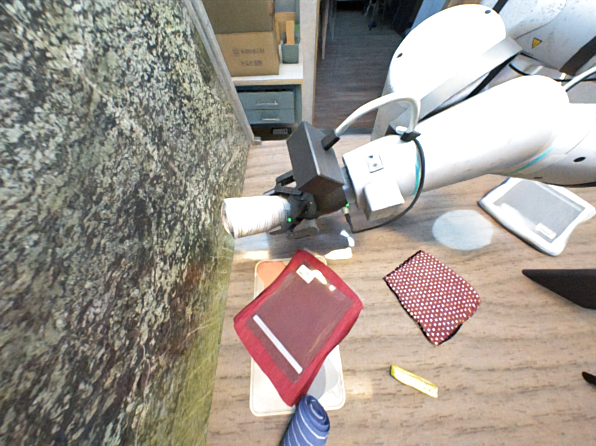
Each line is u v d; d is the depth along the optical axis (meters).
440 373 0.350
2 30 0.115
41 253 0.128
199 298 0.313
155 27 0.240
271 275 0.442
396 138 0.166
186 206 0.289
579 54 0.221
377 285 0.426
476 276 0.430
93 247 0.159
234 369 0.361
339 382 0.346
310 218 0.235
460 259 0.449
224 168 0.437
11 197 0.115
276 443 0.312
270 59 0.824
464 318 0.378
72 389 0.141
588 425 0.312
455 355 0.362
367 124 1.942
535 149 0.136
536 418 0.318
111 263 0.173
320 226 0.501
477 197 0.531
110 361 0.169
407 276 0.419
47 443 0.127
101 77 0.171
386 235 0.484
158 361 0.223
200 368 0.308
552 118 0.121
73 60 0.150
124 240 0.187
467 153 0.143
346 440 0.312
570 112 0.178
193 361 0.290
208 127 0.368
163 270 0.237
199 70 0.343
